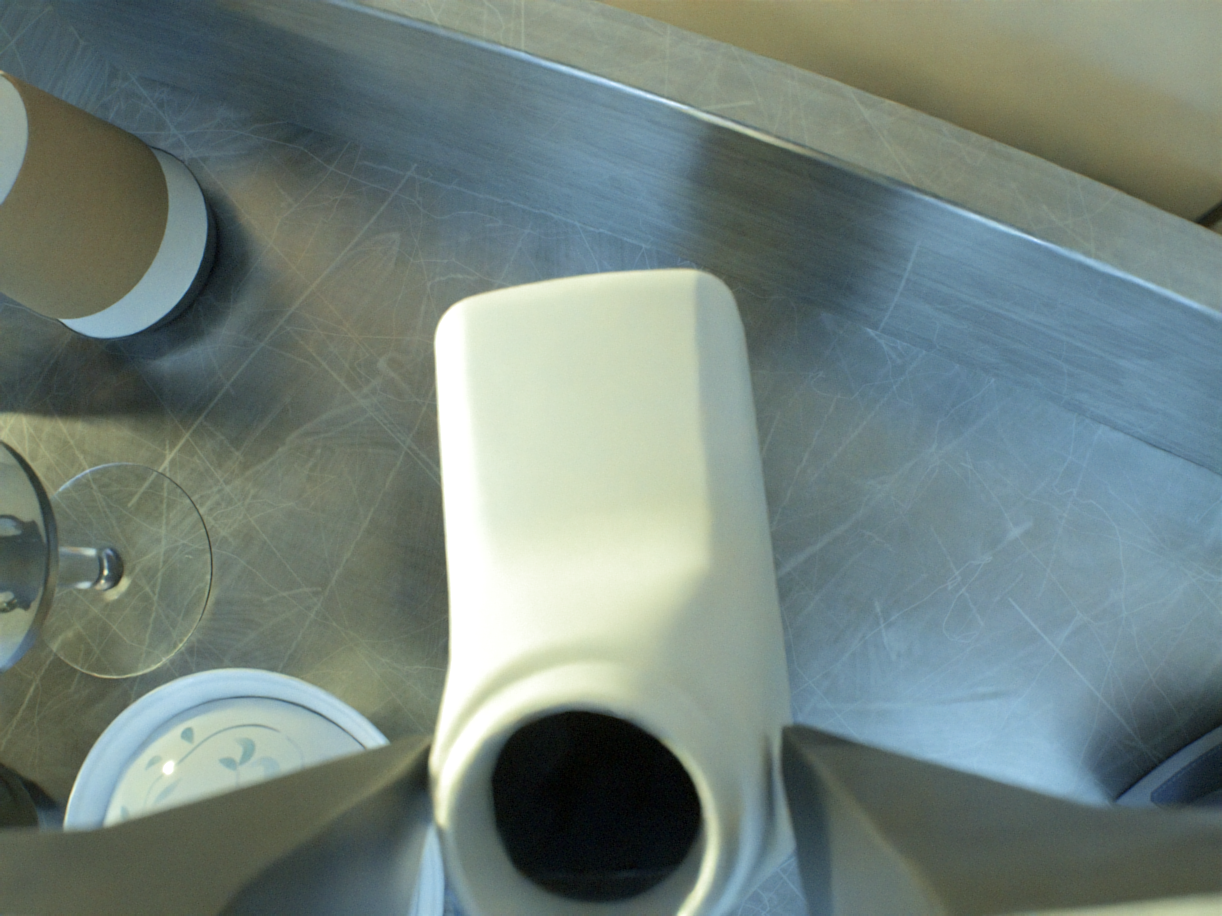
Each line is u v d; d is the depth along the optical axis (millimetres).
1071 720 273
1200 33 188
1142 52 203
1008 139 263
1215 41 188
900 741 276
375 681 287
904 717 276
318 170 307
